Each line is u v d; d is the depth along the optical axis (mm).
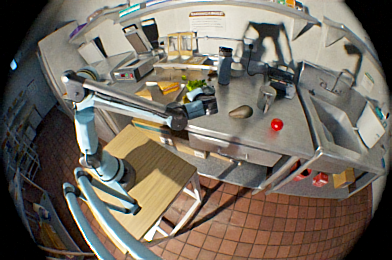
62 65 1016
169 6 561
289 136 502
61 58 942
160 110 254
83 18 822
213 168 1108
